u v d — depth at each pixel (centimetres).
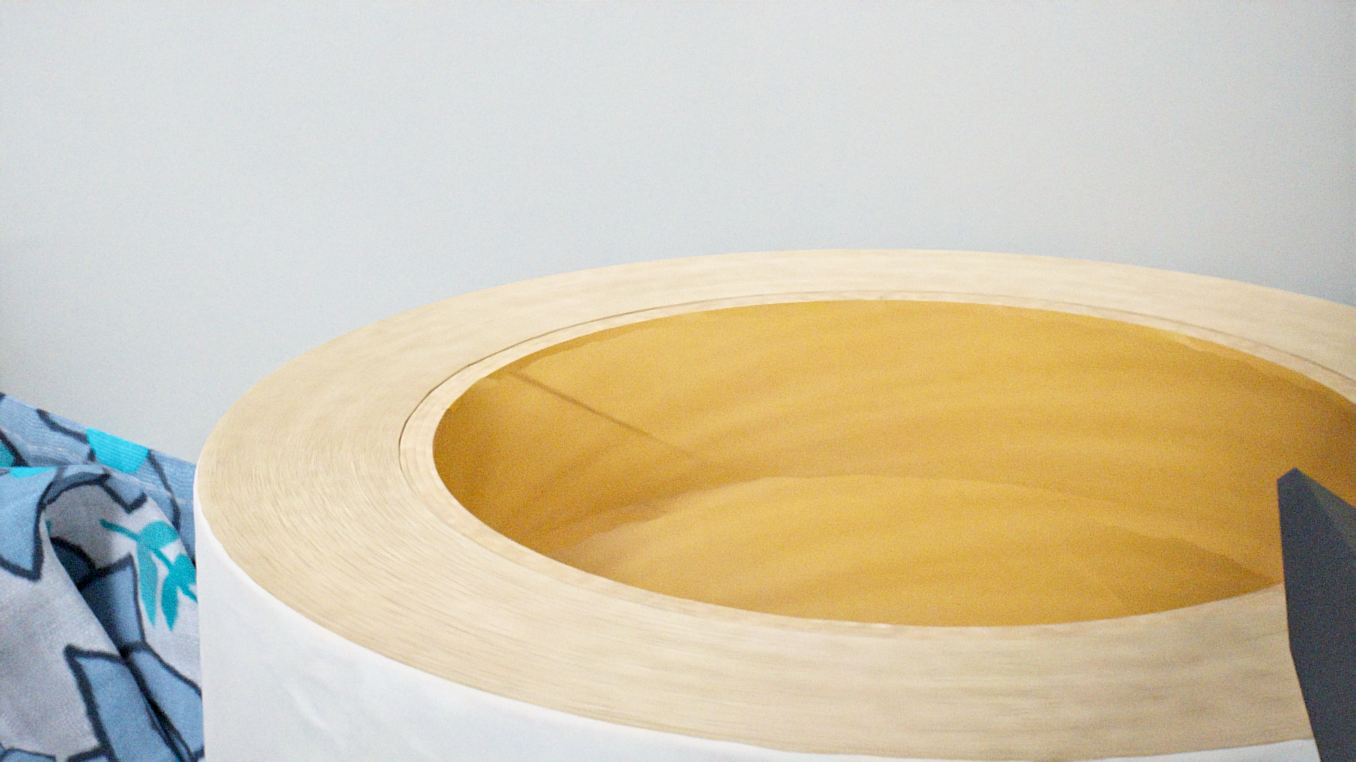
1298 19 23.2
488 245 29.2
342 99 30.2
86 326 33.5
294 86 30.7
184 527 32.8
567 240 28.5
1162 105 24.1
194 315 32.3
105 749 31.9
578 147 28.3
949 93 25.4
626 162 27.9
